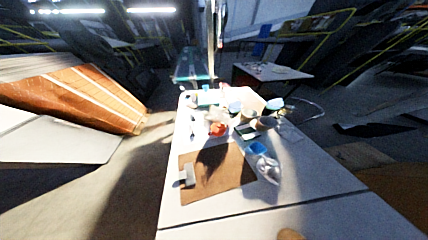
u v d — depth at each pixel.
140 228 0.687
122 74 1.570
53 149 0.691
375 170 0.612
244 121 0.549
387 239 0.239
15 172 1.016
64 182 0.929
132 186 0.886
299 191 0.317
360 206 0.285
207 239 0.247
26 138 0.597
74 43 1.005
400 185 0.481
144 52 3.768
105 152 1.024
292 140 0.458
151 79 2.510
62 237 0.665
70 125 0.800
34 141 0.622
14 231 0.693
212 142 0.476
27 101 0.624
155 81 2.720
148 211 0.754
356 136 1.233
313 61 1.999
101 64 1.251
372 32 1.479
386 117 1.495
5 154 0.528
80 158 0.822
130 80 1.728
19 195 0.859
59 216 0.747
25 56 0.592
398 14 6.718
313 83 2.368
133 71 1.857
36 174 0.994
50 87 0.648
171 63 4.600
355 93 2.113
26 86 0.558
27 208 0.789
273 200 0.301
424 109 1.341
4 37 1.046
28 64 0.588
